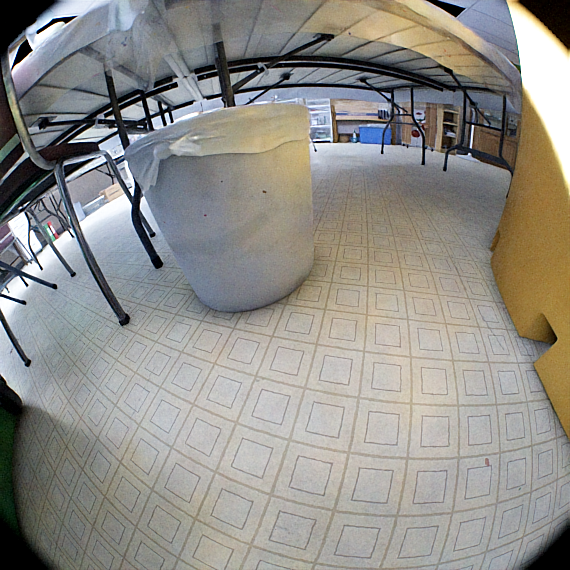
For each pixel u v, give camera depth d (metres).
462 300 0.325
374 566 0.077
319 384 0.265
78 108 0.385
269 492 0.167
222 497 0.162
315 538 0.120
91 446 0.189
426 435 0.185
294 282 0.390
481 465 0.128
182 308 0.411
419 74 0.717
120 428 0.223
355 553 0.097
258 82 1.062
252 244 0.292
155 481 0.169
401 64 0.608
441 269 0.396
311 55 0.635
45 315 0.482
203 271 0.313
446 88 0.754
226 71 0.357
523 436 0.123
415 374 0.248
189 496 0.160
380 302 0.356
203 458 0.200
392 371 0.260
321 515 0.141
